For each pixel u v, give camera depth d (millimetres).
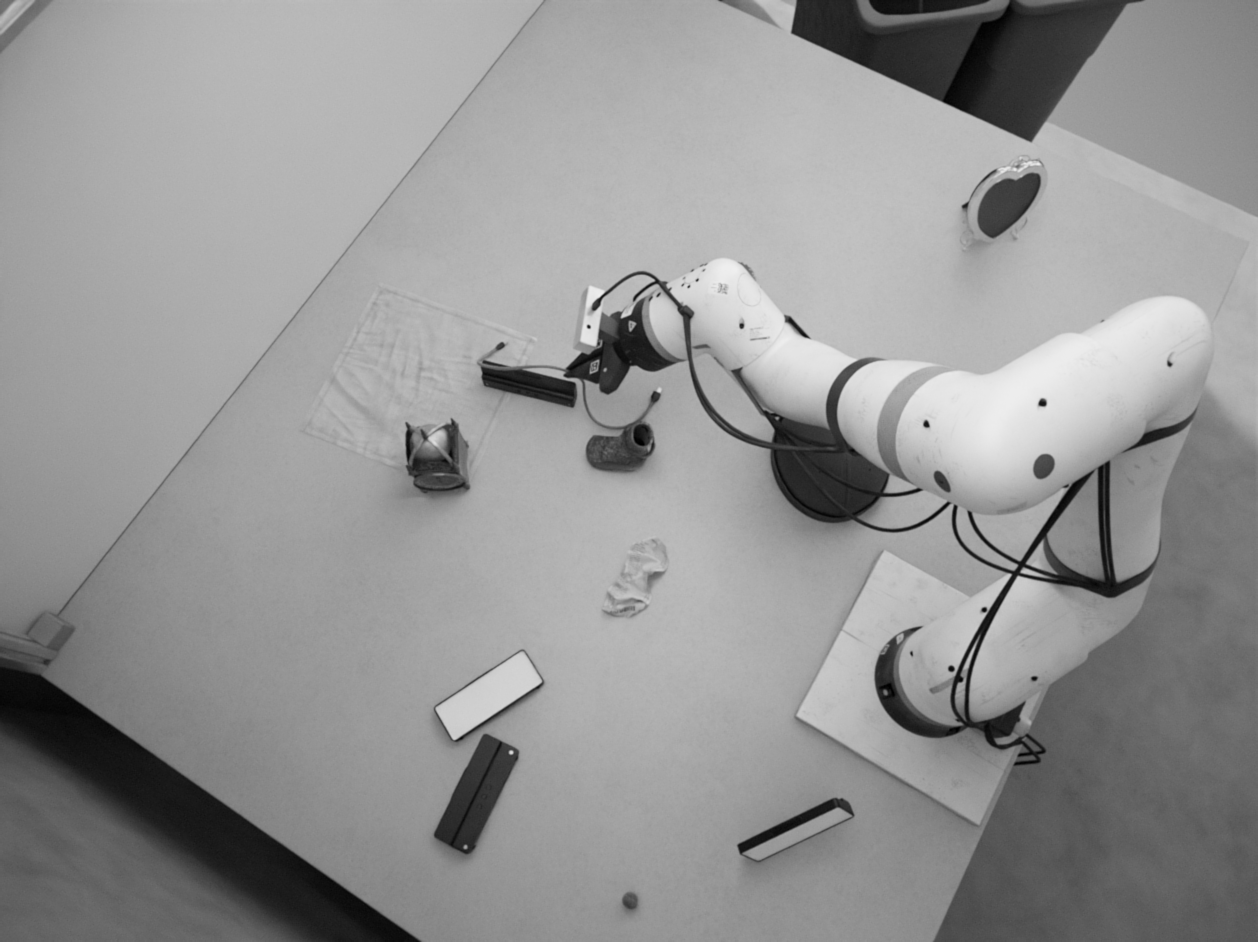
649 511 1484
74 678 1413
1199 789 2135
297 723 1387
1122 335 886
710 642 1417
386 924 1710
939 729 1318
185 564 1467
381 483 1505
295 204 1454
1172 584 2286
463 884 1315
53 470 1281
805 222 1648
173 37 1100
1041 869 2087
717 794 1348
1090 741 2172
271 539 1478
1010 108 2063
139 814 1449
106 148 1095
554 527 1478
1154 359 872
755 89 1740
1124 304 1588
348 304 1609
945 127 1707
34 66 966
